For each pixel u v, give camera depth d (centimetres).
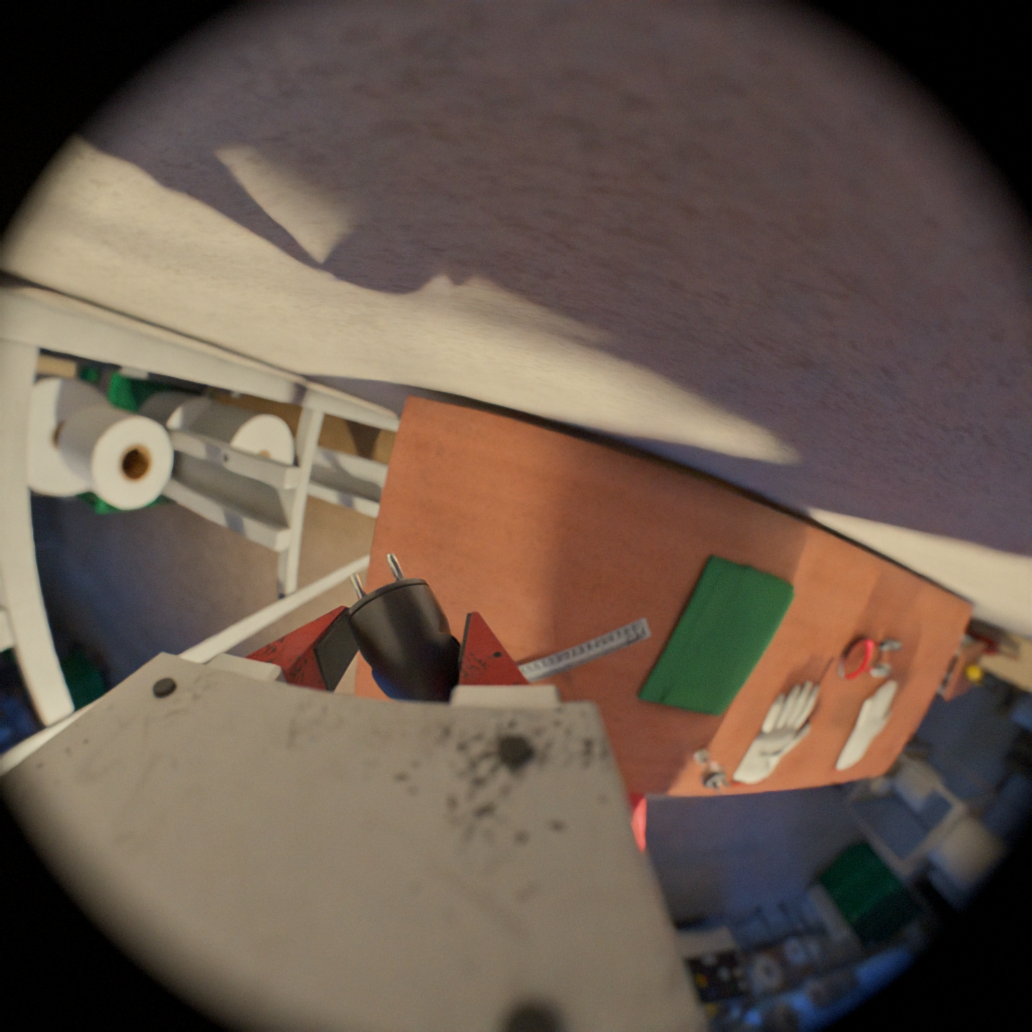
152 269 8.6
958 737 136.1
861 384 7.0
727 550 36.9
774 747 39.6
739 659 37.7
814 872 162.4
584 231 6.3
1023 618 25.4
